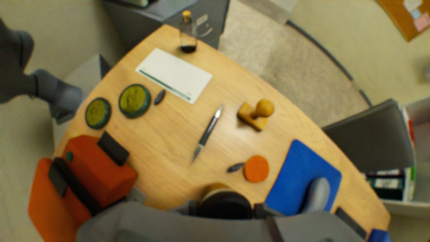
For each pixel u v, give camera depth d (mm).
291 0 1115
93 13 438
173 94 254
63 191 75
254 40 1330
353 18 796
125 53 881
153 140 225
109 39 665
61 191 74
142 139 223
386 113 206
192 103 250
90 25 473
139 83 254
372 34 716
